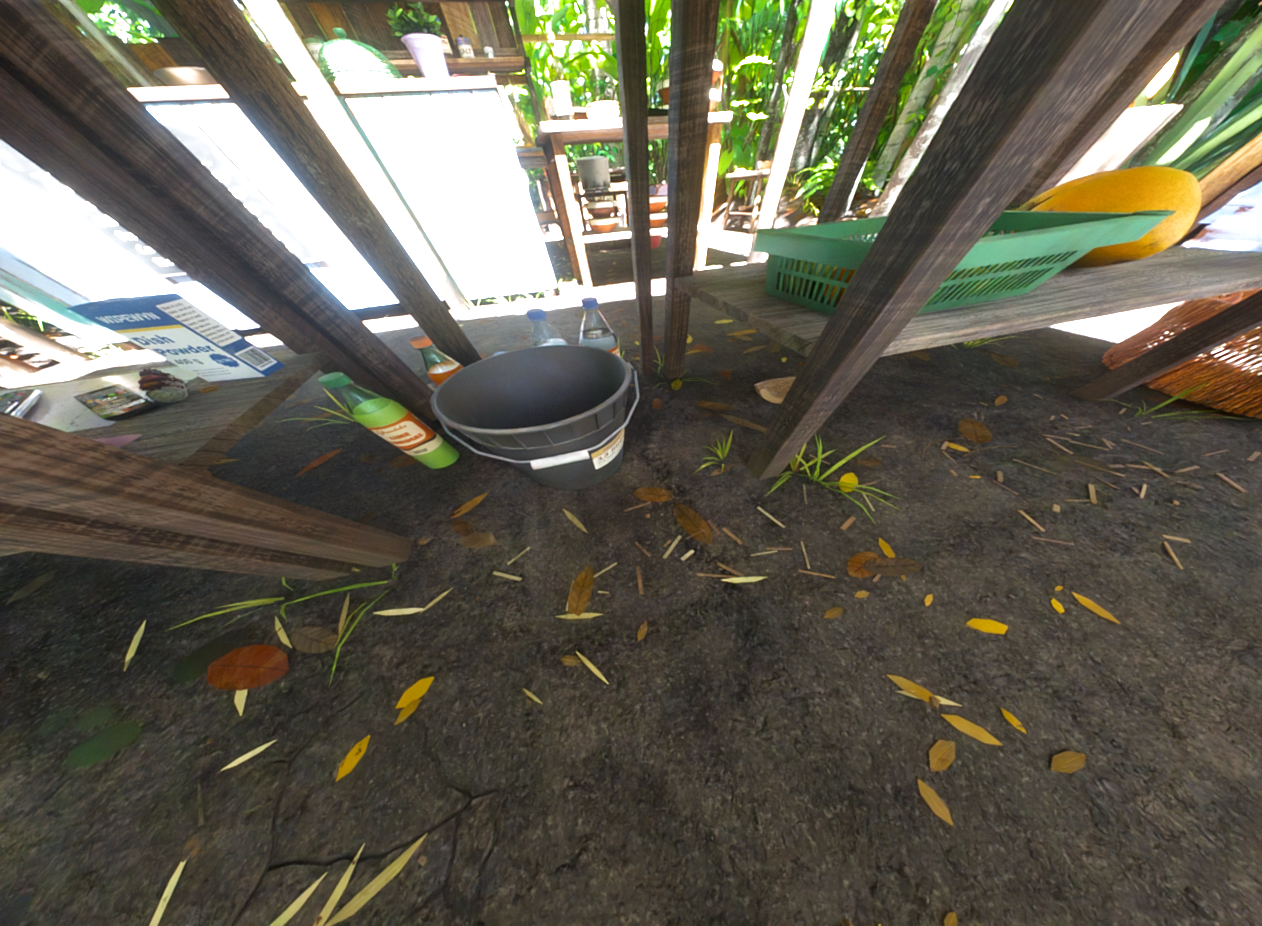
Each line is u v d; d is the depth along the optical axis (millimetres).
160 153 331
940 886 227
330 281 1324
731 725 302
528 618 391
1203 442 543
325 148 406
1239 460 507
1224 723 280
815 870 236
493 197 1215
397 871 248
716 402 746
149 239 383
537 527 499
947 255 210
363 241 488
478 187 1179
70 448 204
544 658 356
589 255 2655
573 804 269
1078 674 314
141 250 1099
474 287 1486
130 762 310
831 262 322
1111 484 486
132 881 253
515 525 505
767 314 401
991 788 261
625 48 375
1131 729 281
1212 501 453
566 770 286
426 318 615
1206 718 284
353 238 485
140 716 339
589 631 375
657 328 1166
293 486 615
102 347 1474
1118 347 688
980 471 526
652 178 5578
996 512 463
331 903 238
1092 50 132
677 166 449
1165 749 271
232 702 344
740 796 266
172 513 245
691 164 450
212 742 318
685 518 490
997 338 910
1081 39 128
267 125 373
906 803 257
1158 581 375
